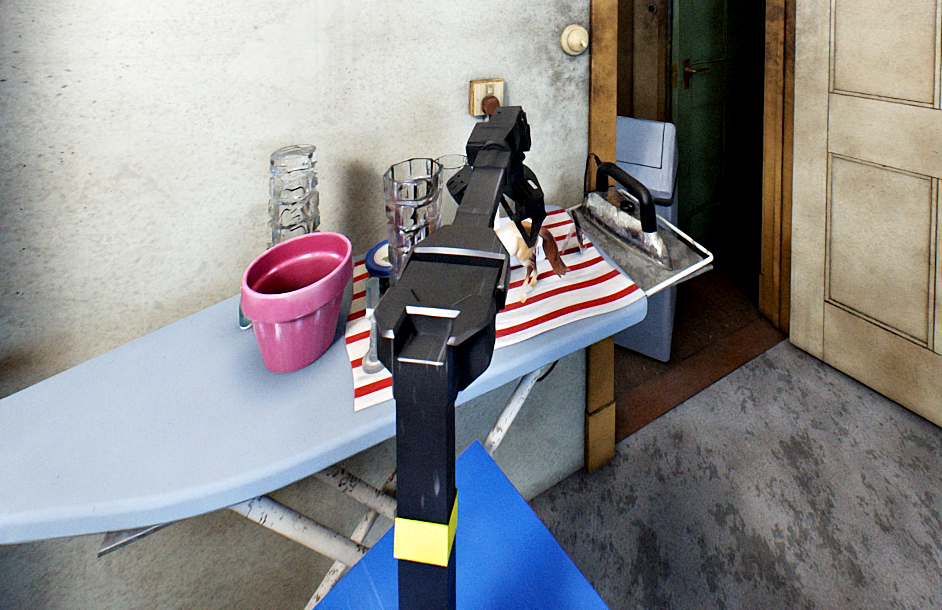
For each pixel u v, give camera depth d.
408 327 0.317
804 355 1.512
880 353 1.358
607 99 1.141
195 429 0.469
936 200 1.259
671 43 3.243
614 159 1.157
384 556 0.492
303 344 0.537
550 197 1.085
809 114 1.501
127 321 0.705
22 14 0.641
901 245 1.325
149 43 0.710
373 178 0.882
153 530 0.405
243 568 0.789
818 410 1.312
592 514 1.047
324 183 0.839
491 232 0.407
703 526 1.025
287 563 0.823
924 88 1.282
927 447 1.207
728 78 2.174
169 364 0.550
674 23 1.963
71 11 0.666
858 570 0.948
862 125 1.388
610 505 1.065
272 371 0.541
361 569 0.480
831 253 1.465
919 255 1.294
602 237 0.862
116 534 0.400
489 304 0.322
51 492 0.409
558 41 1.086
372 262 0.689
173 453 0.445
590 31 1.124
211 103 0.752
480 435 1.008
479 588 0.466
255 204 0.786
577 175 1.123
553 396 1.102
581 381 1.143
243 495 0.422
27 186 0.647
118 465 0.433
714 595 0.907
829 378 1.422
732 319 1.676
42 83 0.652
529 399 1.069
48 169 0.657
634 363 1.474
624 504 1.068
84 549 0.686
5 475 0.423
